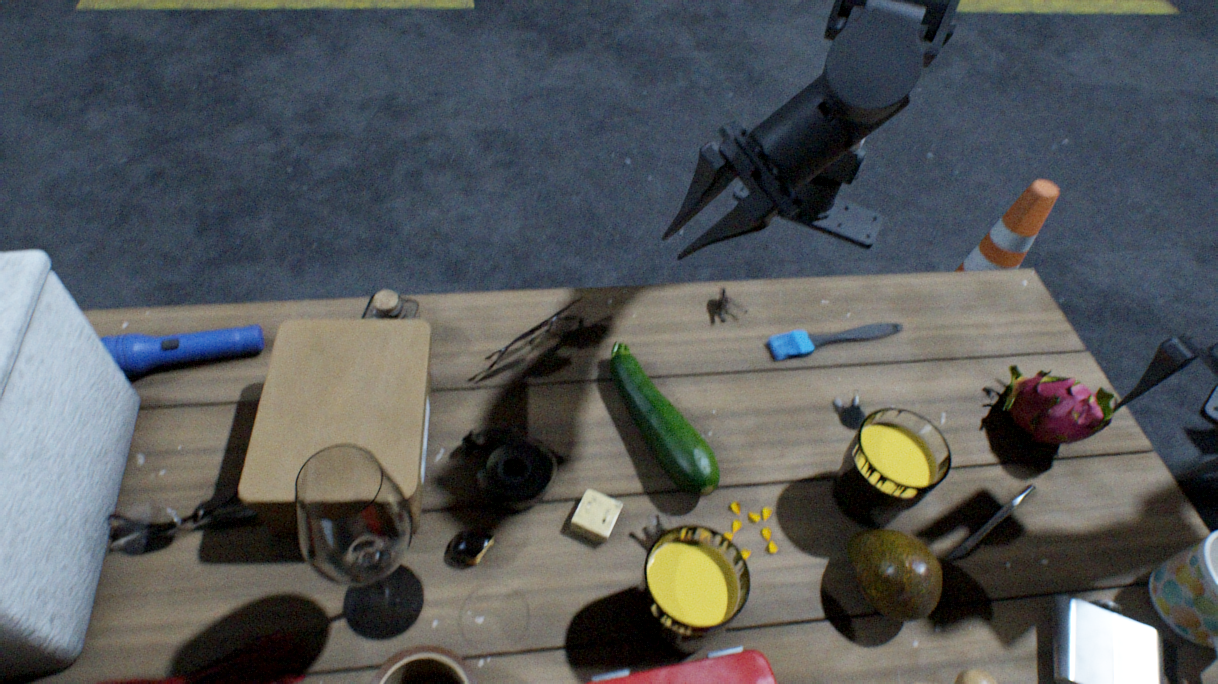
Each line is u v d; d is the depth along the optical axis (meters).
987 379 0.889
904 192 2.327
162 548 0.695
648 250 2.087
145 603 0.663
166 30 2.603
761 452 0.805
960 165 2.435
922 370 0.890
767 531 0.746
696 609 0.613
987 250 1.782
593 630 0.677
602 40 2.752
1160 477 0.820
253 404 0.797
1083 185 2.417
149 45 2.540
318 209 2.099
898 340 0.917
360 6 2.786
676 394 0.844
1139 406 1.869
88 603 0.647
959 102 2.666
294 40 2.617
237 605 0.668
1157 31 3.114
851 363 0.890
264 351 0.841
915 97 2.665
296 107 2.380
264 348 0.843
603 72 2.621
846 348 0.903
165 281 1.899
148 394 0.796
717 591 0.624
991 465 0.820
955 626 0.702
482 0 2.873
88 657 0.632
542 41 2.720
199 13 2.685
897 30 0.460
